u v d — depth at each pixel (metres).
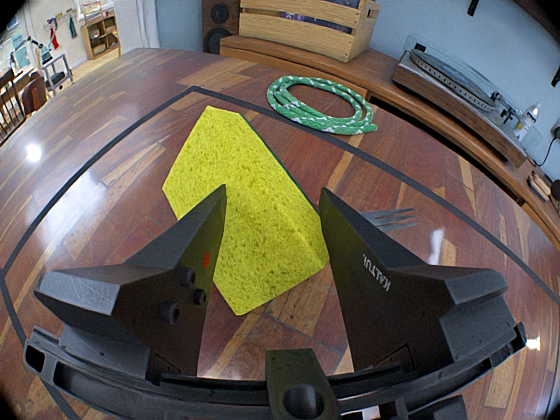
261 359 0.142
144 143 0.244
